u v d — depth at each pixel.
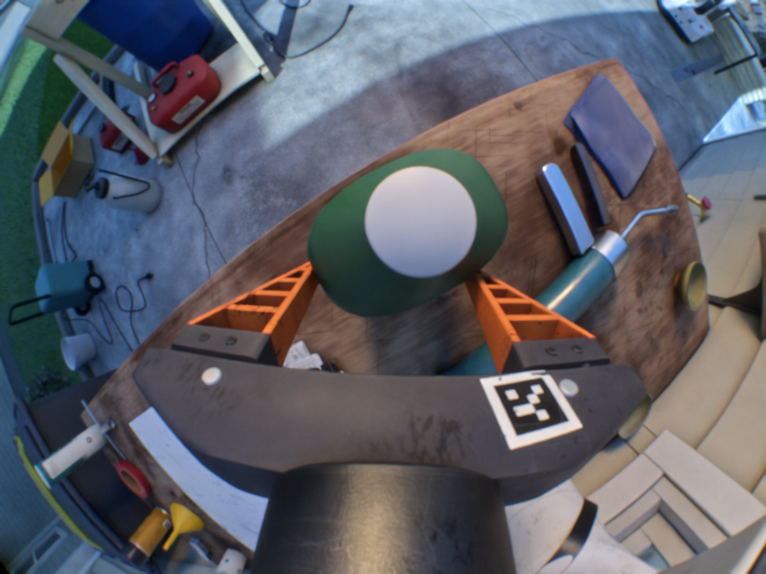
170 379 0.057
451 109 1.090
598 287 0.261
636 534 0.184
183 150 1.108
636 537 0.179
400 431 0.052
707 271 0.444
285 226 0.312
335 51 1.051
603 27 0.966
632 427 0.310
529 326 0.099
